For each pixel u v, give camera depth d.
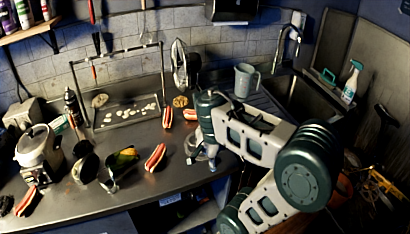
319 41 1.464
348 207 1.494
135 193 0.639
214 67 1.218
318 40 1.470
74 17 0.731
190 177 0.707
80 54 0.826
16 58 0.665
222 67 1.243
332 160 0.211
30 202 0.511
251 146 0.316
